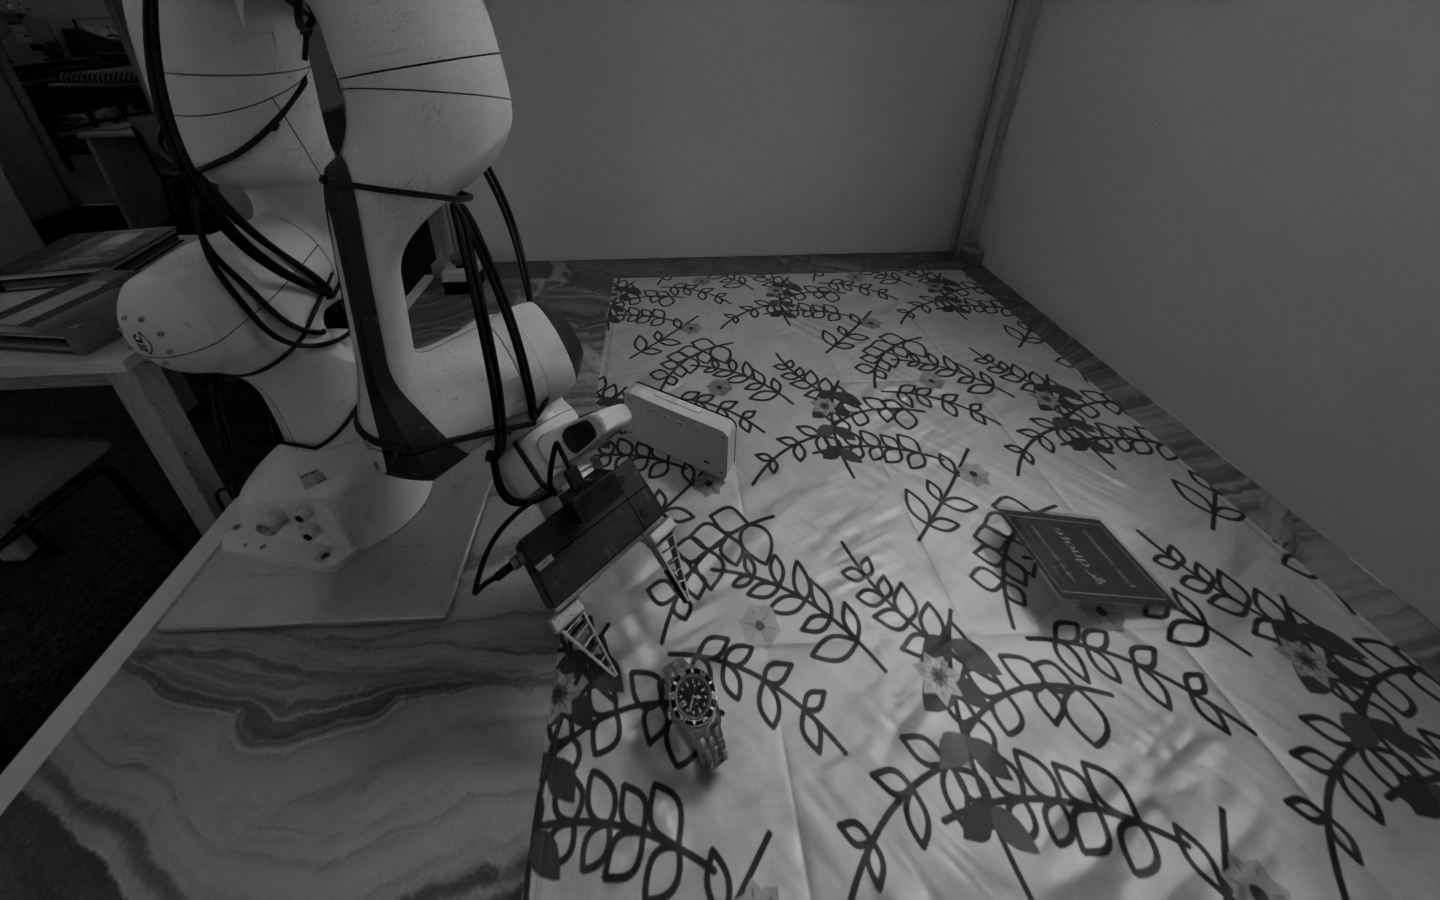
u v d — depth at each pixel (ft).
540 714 1.495
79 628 4.345
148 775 1.385
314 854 1.252
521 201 3.926
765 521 2.040
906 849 1.247
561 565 1.441
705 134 3.755
